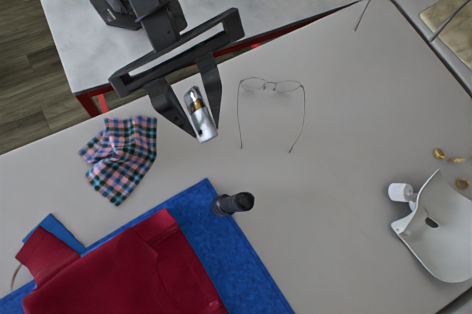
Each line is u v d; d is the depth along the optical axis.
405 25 0.571
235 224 0.443
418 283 0.436
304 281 0.428
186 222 0.440
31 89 1.415
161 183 0.460
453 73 0.553
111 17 0.661
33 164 0.459
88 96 0.651
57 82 1.433
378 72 0.538
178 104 0.300
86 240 0.430
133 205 0.447
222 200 0.394
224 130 0.492
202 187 0.457
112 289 0.394
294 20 0.694
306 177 0.474
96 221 0.438
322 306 0.420
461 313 0.426
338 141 0.495
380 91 0.527
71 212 0.440
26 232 0.429
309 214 0.457
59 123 1.372
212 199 0.452
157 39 0.242
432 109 0.521
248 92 0.515
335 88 0.525
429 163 0.491
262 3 0.704
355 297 0.426
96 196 0.449
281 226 0.449
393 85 0.531
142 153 0.449
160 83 0.261
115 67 0.636
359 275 0.435
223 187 0.463
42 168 0.458
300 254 0.439
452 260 0.431
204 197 0.453
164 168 0.467
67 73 0.625
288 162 0.480
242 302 0.413
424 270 0.441
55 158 0.463
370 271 0.437
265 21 0.689
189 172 0.467
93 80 0.624
